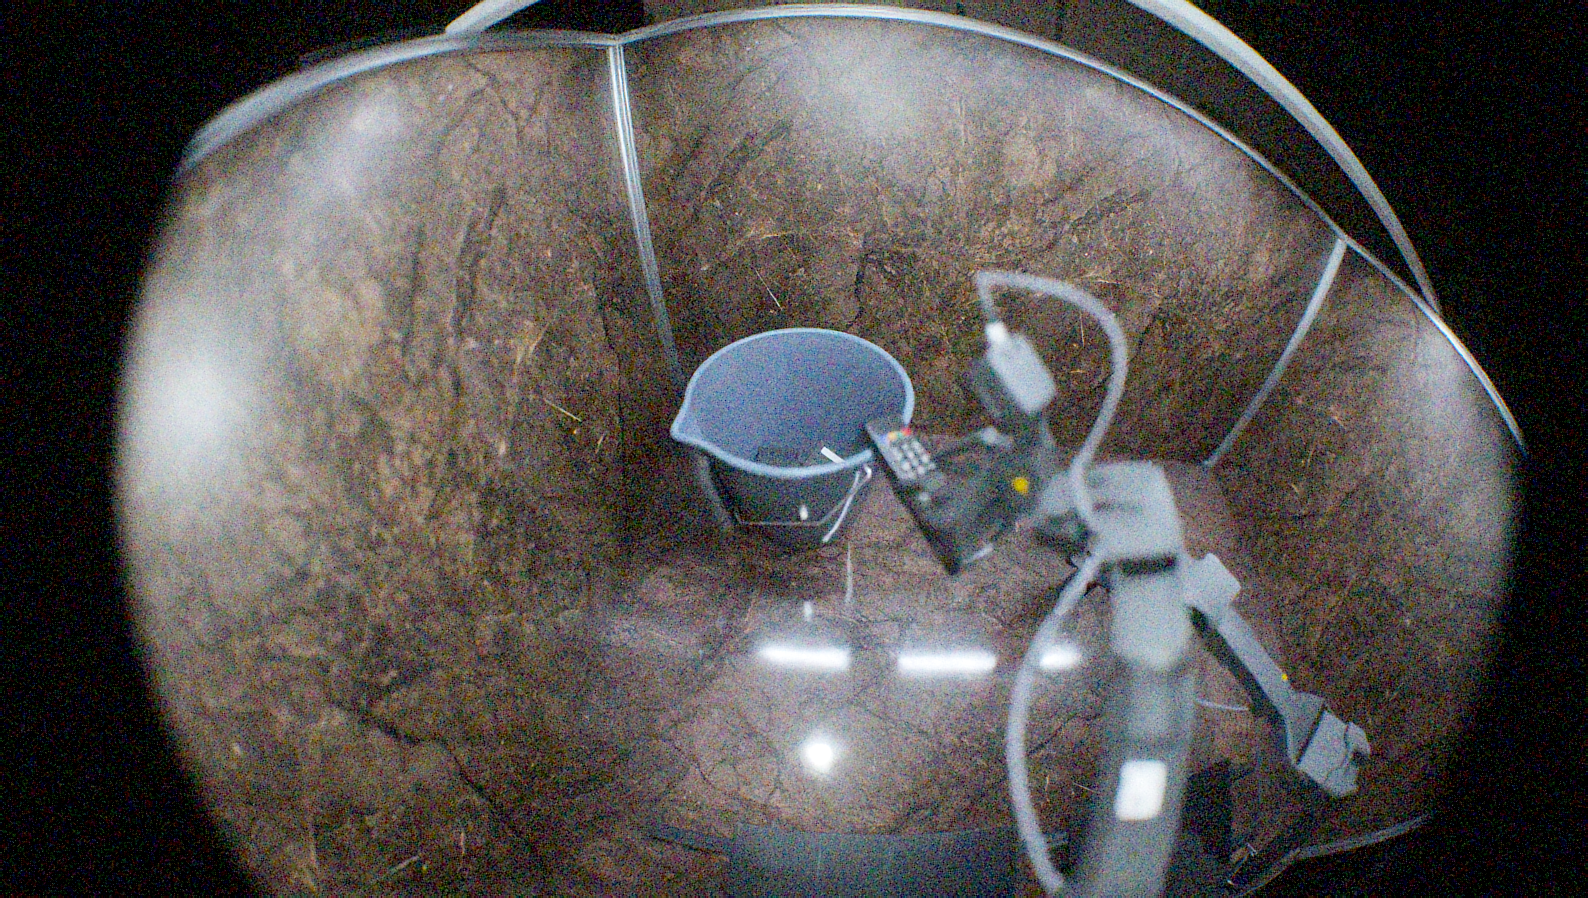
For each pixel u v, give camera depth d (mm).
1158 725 118
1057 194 454
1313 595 397
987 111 383
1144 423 759
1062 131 376
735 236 575
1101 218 462
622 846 361
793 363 671
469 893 156
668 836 369
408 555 226
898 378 564
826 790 440
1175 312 543
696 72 368
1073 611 598
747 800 428
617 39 301
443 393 262
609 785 420
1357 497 305
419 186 169
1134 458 834
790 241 578
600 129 382
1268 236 351
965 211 507
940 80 360
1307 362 440
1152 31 356
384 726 159
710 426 599
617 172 457
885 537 704
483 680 301
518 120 243
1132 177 393
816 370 679
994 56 316
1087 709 485
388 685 178
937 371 744
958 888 317
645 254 583
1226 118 437
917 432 872
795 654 571
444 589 266
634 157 461
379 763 138
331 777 82
